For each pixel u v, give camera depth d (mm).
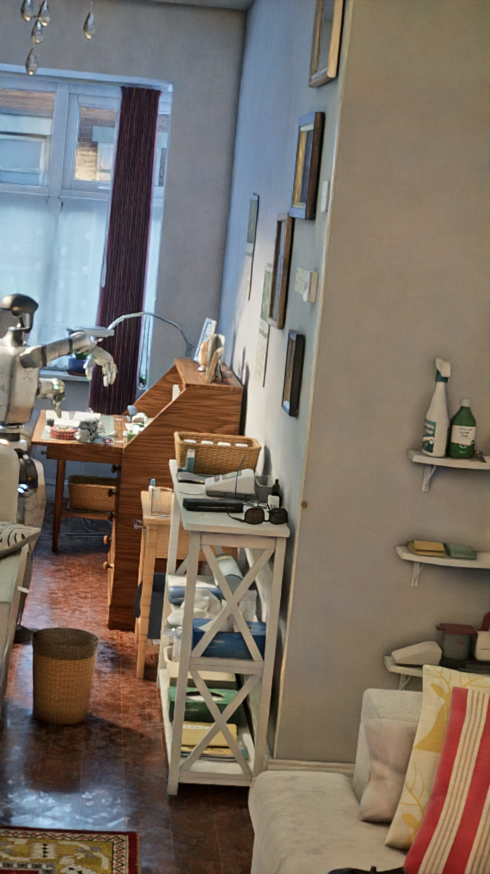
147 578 5227
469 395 4131
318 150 4246
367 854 2867
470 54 3978
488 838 2715
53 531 7018
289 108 5132
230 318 6799
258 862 3232
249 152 6508
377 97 3974
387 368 4097
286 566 4308
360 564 4182
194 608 4574
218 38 7262
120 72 7246
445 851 2726
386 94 3975
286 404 4416
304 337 4311
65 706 4733
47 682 4719
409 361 4100
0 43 7171
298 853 2850
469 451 4070
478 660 4153
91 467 7460
